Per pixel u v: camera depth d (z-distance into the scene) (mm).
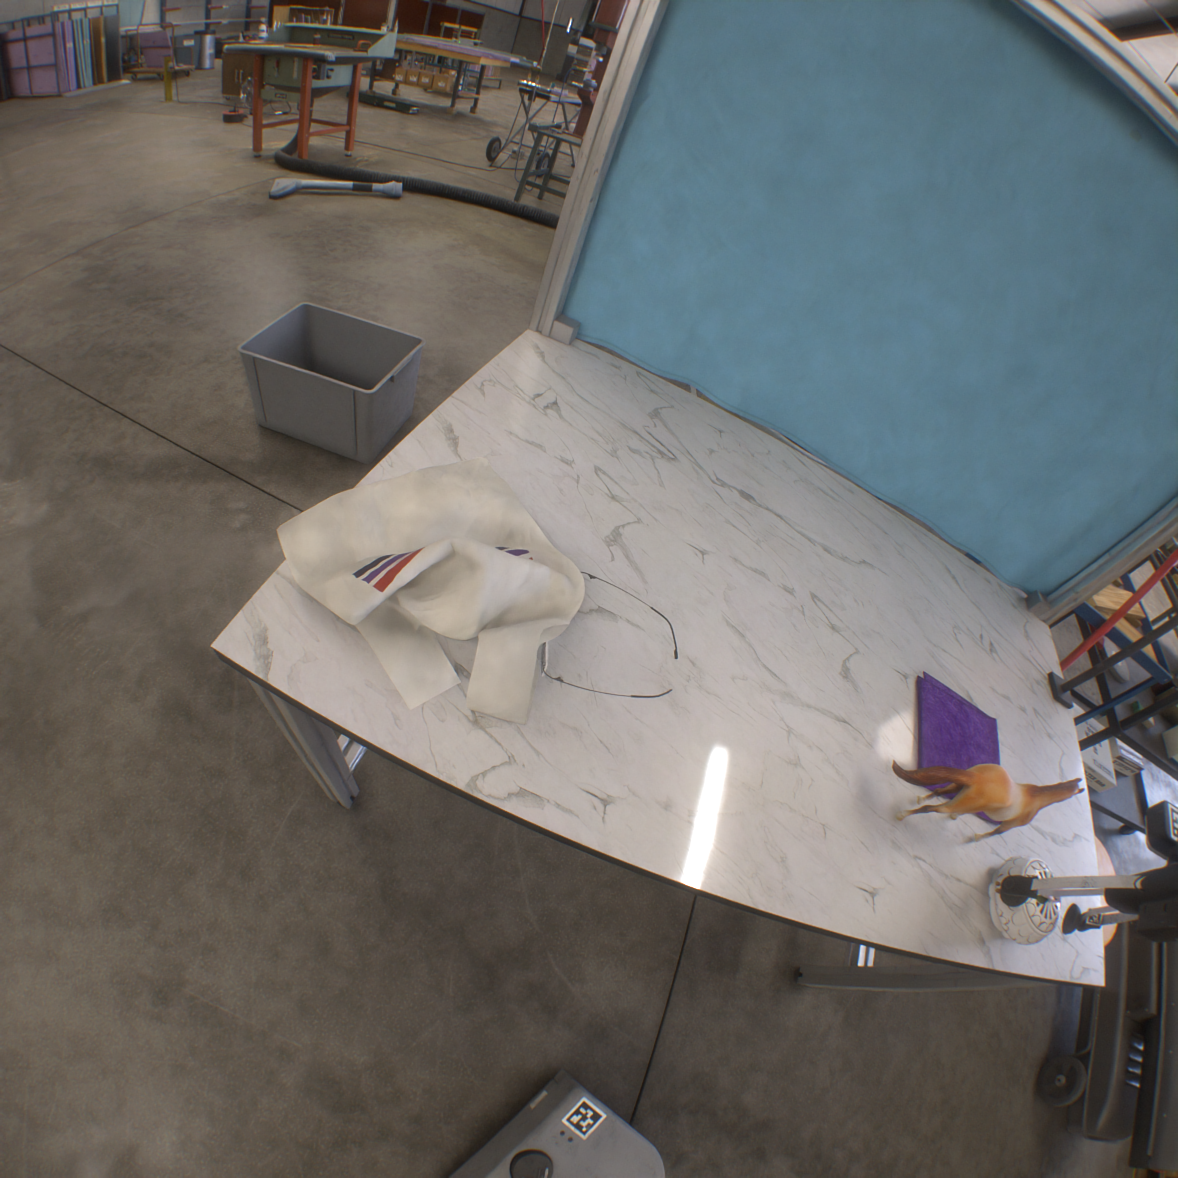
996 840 531
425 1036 775
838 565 738
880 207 574
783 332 764
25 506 1059
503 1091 748
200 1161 480
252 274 2004
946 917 451
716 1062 870
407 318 2092
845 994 1021
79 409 1299
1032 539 830
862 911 435
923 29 381
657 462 739
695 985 969
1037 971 429
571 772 445
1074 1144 759
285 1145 562
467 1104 715
